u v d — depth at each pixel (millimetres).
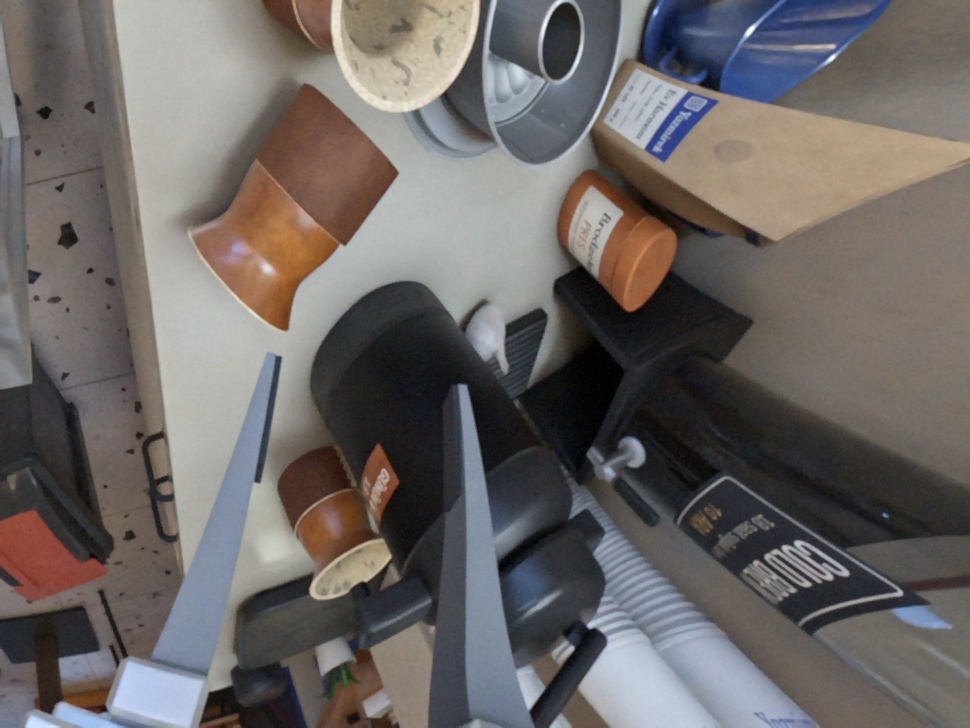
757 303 474
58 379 1687
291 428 590
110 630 2395
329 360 525
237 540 117
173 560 2194
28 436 1264
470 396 404
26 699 2694
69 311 1594
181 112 425
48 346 1632
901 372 421
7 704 2710
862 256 419
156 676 92
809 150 339
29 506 1193
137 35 397
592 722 755
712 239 502
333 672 840
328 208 368
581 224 508
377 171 362
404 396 437
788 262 450
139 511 2011
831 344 442
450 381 422
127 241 972
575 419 602
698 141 380
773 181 343
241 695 816
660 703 384
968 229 388
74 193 1453
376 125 456
